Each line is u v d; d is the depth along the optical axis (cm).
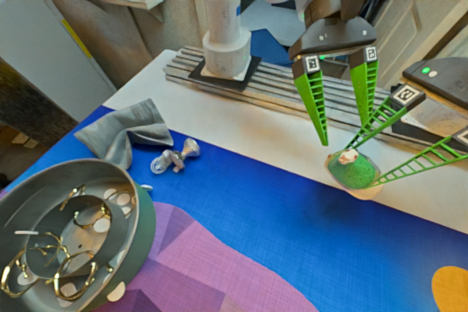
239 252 30.9
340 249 30.8
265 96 46.2
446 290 27.6
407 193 35.8
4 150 137.3
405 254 30.2
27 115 97.0
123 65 126.9
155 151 42.3
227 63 45.0
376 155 40.5
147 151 42.3
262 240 31.8
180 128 46.0
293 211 34.3
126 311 27.1
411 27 75.3
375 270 29.1
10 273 28.0
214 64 46.0
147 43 100.8
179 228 33.2
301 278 28.8
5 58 69.3
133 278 29.3
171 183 37.9
